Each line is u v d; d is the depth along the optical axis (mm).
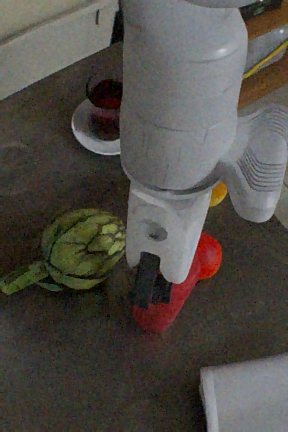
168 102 285
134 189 357
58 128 739
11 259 650
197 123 298
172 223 357
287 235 704
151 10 268
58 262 578
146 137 314
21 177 700
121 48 814
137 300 409
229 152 335
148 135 312
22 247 659
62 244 574
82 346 614
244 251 688
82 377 598
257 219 327
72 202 692
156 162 325
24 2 999
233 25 270
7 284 609
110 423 578
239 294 662
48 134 733
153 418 586
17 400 577
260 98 2003
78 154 724
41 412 575
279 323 650
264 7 1492
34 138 728
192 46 260
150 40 264
